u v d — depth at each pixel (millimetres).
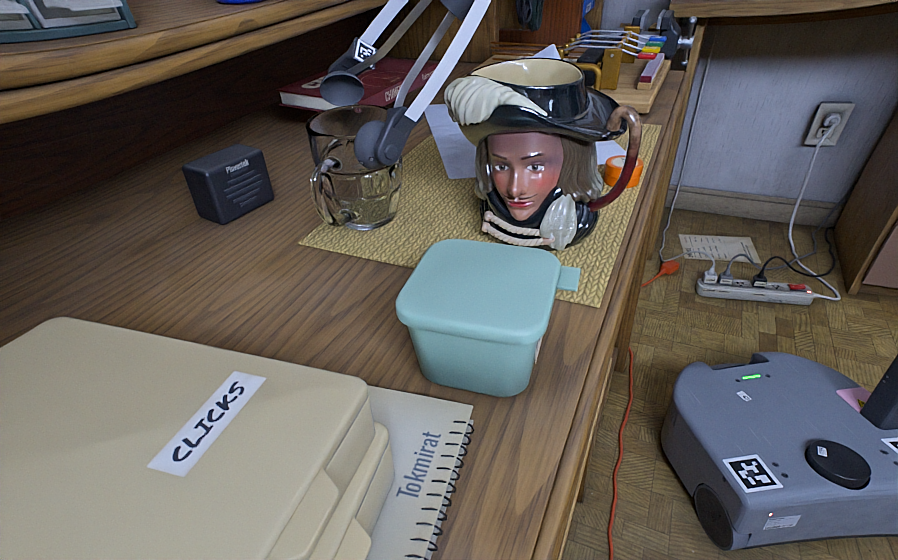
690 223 1847
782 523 888
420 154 672
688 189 1882
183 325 418
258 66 828
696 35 1309
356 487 238
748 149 1749
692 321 1436
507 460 307
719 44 1627
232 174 531
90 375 250
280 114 823
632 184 569
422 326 310
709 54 1634
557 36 1165
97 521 192
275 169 656
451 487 293
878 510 898
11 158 565
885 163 1500
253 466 206
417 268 348
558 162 441
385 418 316
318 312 424
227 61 774
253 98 831
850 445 928
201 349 261
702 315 1455
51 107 336
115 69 370
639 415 1189
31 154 578
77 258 504
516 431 323
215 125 775
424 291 327
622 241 491
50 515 196
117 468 209
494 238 492
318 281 459
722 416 979
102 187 628
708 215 1886
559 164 442
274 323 415
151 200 597
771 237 1754
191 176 524
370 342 392
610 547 953
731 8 1200
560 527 277
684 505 1018
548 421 328
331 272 469
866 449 923
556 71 475
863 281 1459
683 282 1577
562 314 410
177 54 406
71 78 352
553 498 288
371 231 520
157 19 429
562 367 364
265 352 389
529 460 306
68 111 600
